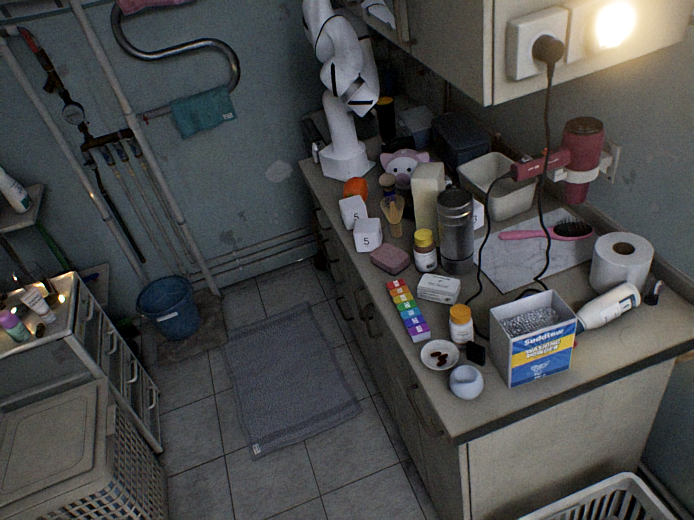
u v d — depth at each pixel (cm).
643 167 111.8
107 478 148.6
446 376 107.6
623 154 116.1
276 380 224.8
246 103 224.5
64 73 196.9
